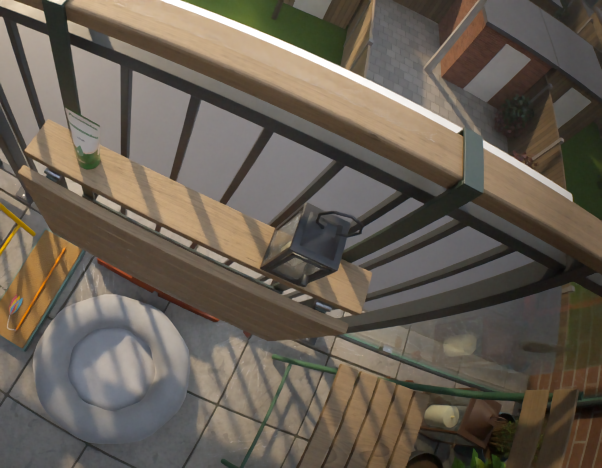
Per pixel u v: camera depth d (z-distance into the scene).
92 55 1.872
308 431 0.960
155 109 1.705
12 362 1.113
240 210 1.456
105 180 0.658
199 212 0.626
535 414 0.365
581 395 0.301
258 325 0.756
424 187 0.401
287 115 0.459
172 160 1.575
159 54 0.442
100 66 1.835
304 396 1.027
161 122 1.670
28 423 1.007
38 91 1.761
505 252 0.387
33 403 1.043
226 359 1.115
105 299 1.145
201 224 0.615
